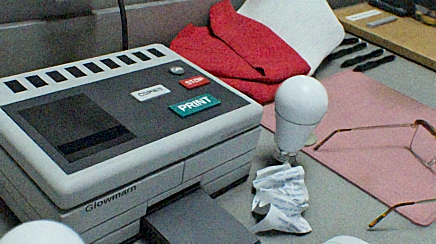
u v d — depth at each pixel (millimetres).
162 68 499
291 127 505
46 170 341
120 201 377
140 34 717
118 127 395
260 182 500
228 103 460
